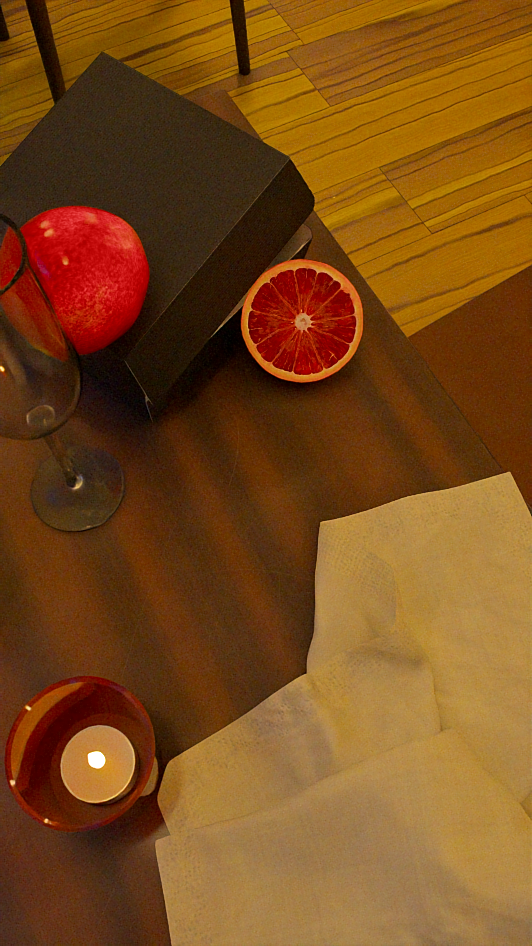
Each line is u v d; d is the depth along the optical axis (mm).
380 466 524
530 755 429
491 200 1601
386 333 567
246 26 1831
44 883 423
